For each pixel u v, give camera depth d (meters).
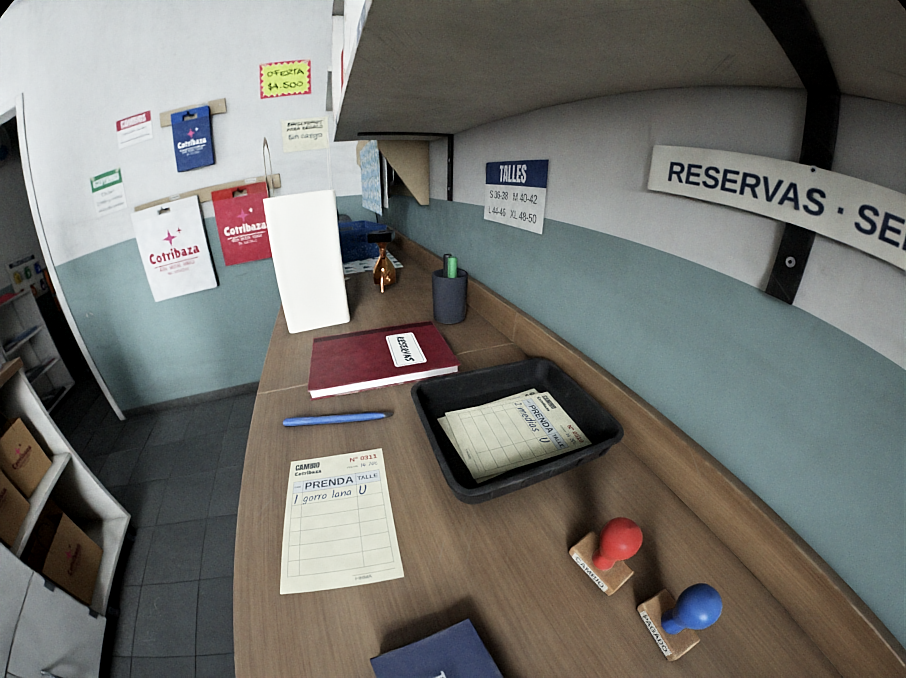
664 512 0.258
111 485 1.052
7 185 0.804
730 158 0.166
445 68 0.227
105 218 0.963
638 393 0.330
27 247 1.183
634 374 0.332
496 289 0.603
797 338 0.159
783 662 0.108
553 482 0.300
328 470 0.305
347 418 0.366
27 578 0.278
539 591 0.206
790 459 0.170
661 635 0.152
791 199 0.134
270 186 1.307
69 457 0.626
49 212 0.753
